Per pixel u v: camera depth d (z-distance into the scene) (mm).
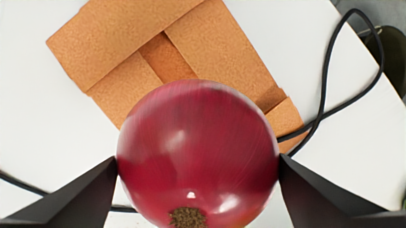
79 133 218
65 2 190
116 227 247
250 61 228
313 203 90
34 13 187
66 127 215
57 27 194
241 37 222
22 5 183
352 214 71
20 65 194
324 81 242
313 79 245
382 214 62
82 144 221
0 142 206
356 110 264
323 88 243
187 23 208
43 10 188
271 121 233
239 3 215
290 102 232
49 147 216
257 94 235
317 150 266
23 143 210
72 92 209
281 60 235
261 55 230
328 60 237
